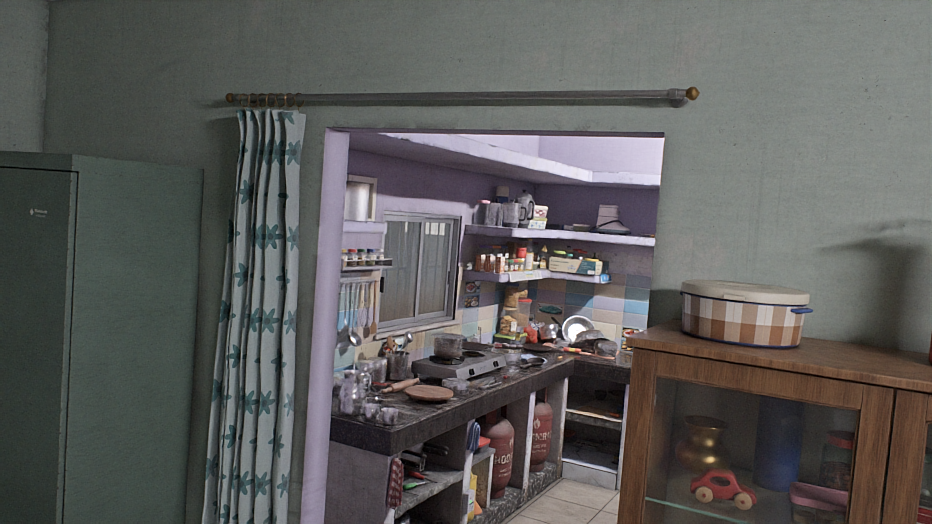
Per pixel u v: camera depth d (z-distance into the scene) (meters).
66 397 2.155
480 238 5.129
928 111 1.515
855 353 1.440
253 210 2.259
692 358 1.379
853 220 1.584
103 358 2.247
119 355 2.296
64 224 2.120
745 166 1.687
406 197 4.255
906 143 1.534
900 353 1.487
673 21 1.758
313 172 2.293
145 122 2.661
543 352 5.277
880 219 1.560
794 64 1.634
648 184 4.872
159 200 2.370
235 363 2.317
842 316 1.598
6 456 2.279
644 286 5.472
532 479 4.768
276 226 2.247
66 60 2.873
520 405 4.574
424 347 4.582
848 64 1.583
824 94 1.606
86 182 2.143
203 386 2.542
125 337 2.308
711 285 1.464
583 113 1.870
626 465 1.443
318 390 2.359
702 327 1.464
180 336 2.497
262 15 2.384
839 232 1.598
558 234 5.392
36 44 2.890
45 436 2.181
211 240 2.512
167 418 2.482
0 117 2.798
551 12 1.907
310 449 2.353
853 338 1.588
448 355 4.149
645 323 5.473
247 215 2.297
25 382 2.225
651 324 1.796
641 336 1.445
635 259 5.511
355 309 3.911
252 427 2.295
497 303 5.452
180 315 2.488
